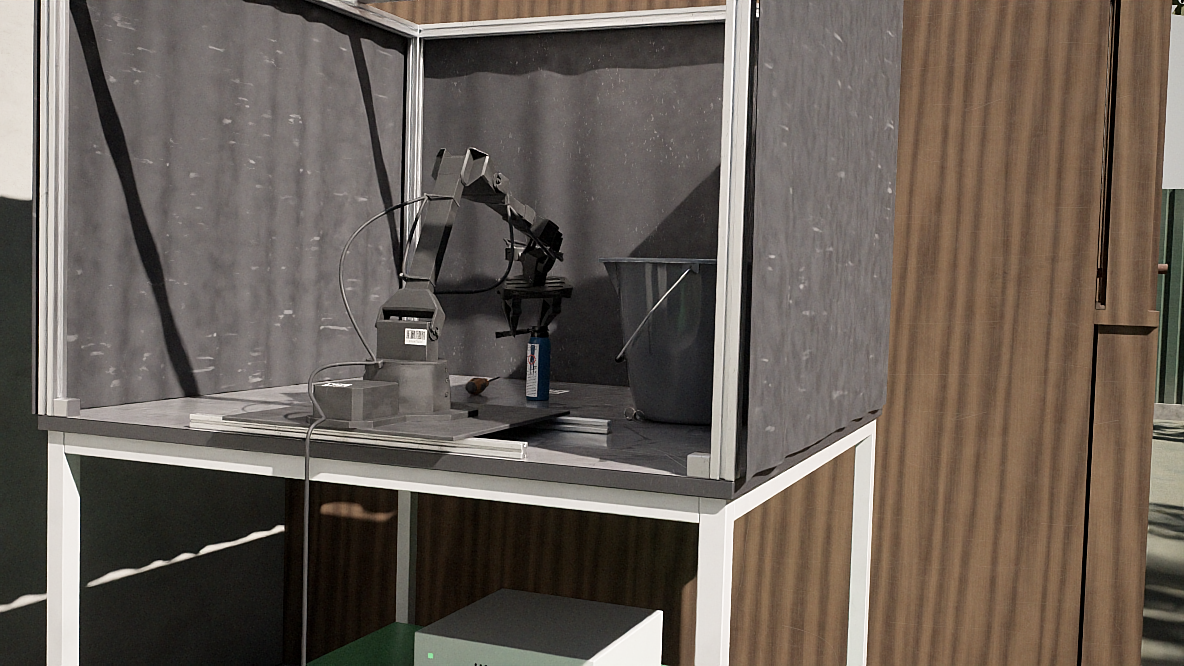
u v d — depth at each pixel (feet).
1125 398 8.079
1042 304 8.233
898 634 8.686
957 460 8.485
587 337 8.923
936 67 8.446
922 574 8.606
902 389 8.614
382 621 10.371
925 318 8.535
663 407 6.548
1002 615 8.406
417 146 9.324
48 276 6.141
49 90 6.094
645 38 8.674
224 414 6.441
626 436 6.016
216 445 5.757
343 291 5.847
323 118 8.373
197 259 7.277
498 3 9.738
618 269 6.702
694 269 6.309
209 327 7.396
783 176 5.109
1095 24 8.044
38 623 8.224
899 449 8.637
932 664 8.601
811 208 5.675
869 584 8.754
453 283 9.372
